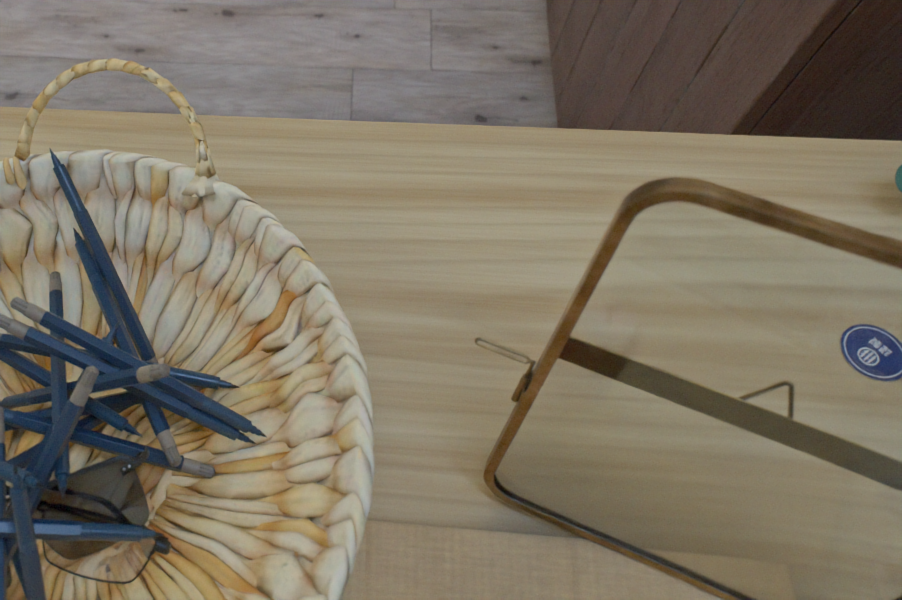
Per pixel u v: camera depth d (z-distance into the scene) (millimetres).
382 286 521
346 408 406
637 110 1060
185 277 493
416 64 1635
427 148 566
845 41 678
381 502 461
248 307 471
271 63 1660
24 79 1681
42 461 389
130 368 434
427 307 512
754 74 760
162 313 495
